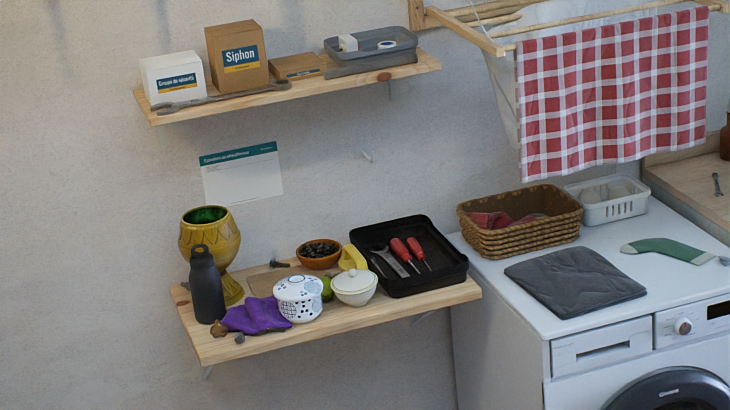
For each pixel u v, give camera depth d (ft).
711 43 11.368
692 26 9.491
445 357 11.684
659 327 9.587
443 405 11.879
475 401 11.170
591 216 10.802
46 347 10.350
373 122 10.564
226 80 9.458
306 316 9.601
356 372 11.426
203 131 10.105
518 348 9.817
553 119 9.378
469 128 10.882
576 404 9.617
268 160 10.377
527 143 9.403
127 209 10.139
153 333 10.619
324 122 10.419
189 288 10.320
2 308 10.102
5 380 10.339
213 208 10.098
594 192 11.022
